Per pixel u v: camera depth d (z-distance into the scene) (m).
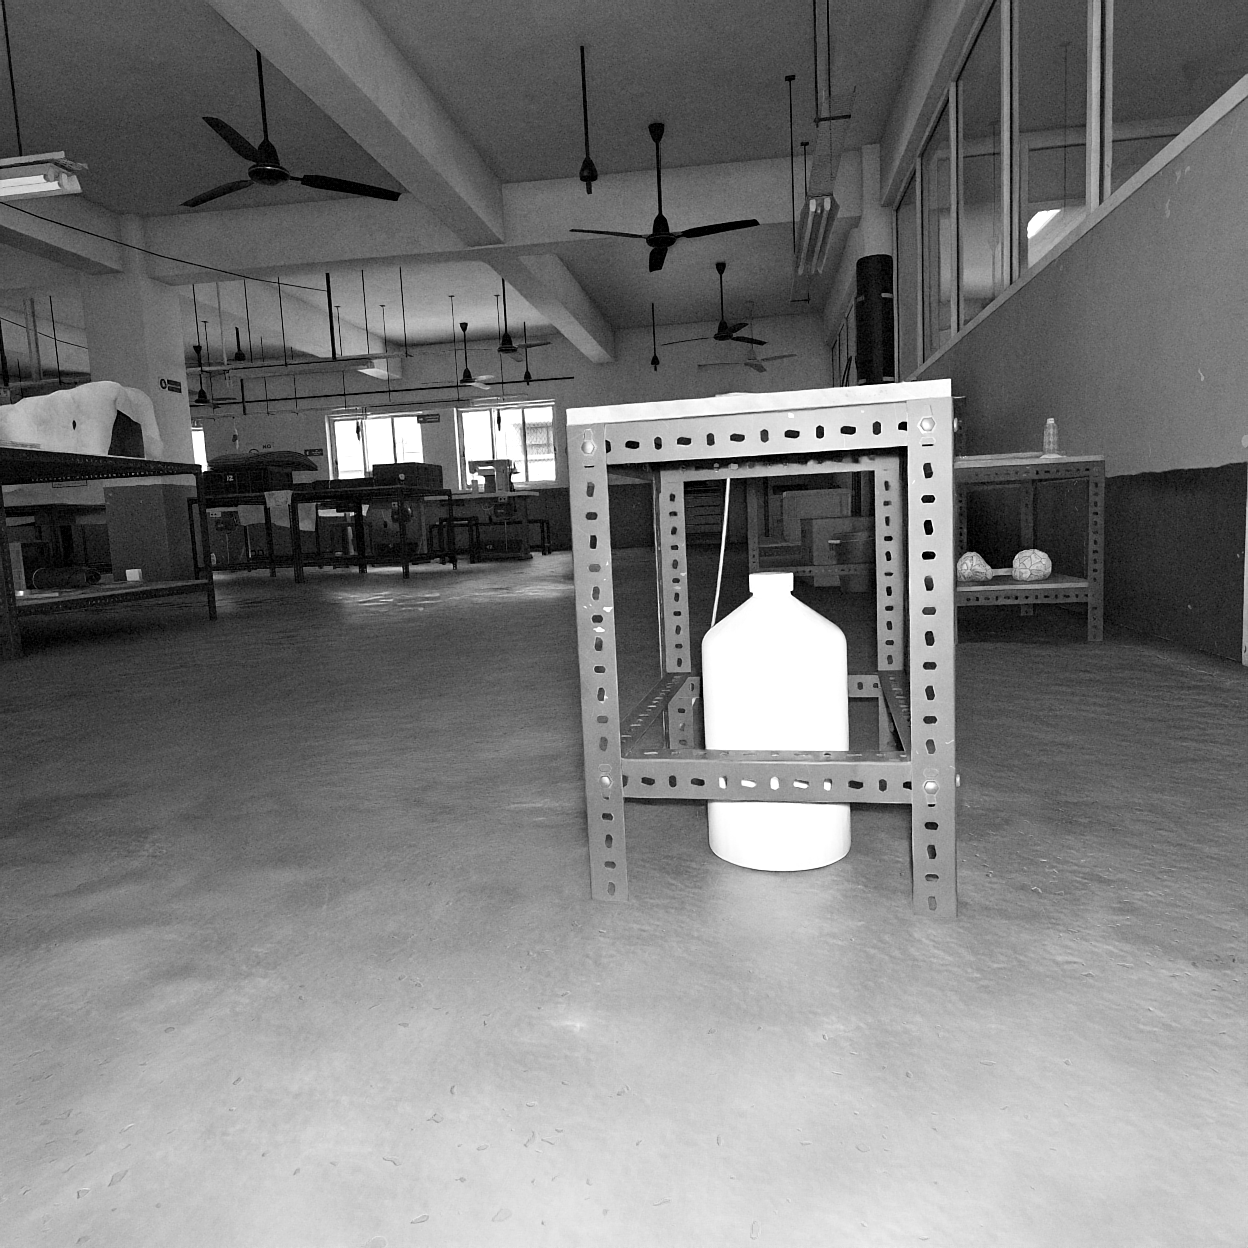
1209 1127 0.547
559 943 0.827
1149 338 2.403
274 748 1.646
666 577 1.368
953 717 0.820
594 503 0.869
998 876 0.928
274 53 4.081
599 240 6.964
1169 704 1.648
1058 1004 0.688
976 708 1.691
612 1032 0.679
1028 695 1.782
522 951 0.815
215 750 1.653
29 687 2.515
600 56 5.111
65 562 8.764
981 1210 0.491
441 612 4.171
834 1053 0.639
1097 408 2.780
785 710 0.943
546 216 6.938
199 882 1.018
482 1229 0.495
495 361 12.717
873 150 6.538
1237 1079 0.590
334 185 4.878
